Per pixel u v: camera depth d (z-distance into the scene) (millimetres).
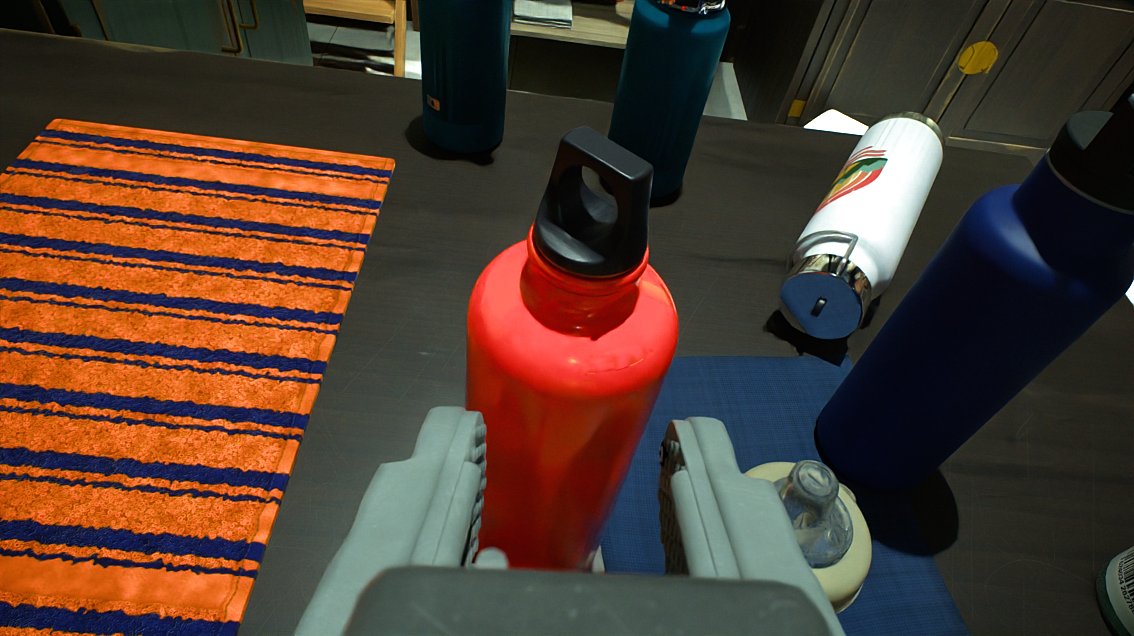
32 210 493
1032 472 453
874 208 499
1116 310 574
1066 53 1758
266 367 429
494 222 551
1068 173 272
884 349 372
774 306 527
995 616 384
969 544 412
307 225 517
